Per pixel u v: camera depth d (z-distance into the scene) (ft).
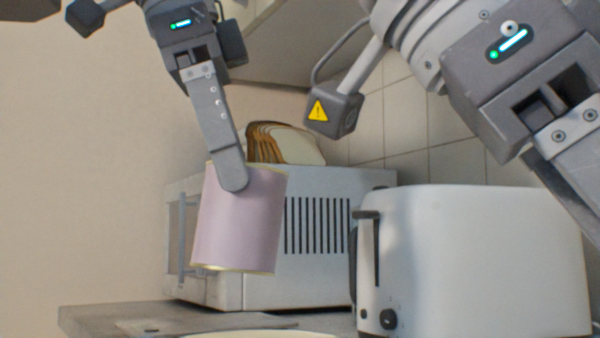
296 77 5.194
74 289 4.620
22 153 4.570
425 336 2.265
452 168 3.721
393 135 4.295
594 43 0.795
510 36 0.817
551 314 2.456
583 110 0.809
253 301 3.488
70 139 4.710
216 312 3.846
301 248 3.643
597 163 0.805
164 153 4.990
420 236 2.314
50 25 4.741
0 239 4.459
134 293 4.789
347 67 4.920
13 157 4.544
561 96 0.963
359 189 3.851
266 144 4.178
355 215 2.479
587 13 0.920
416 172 4.039
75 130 4.731
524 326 2.395
